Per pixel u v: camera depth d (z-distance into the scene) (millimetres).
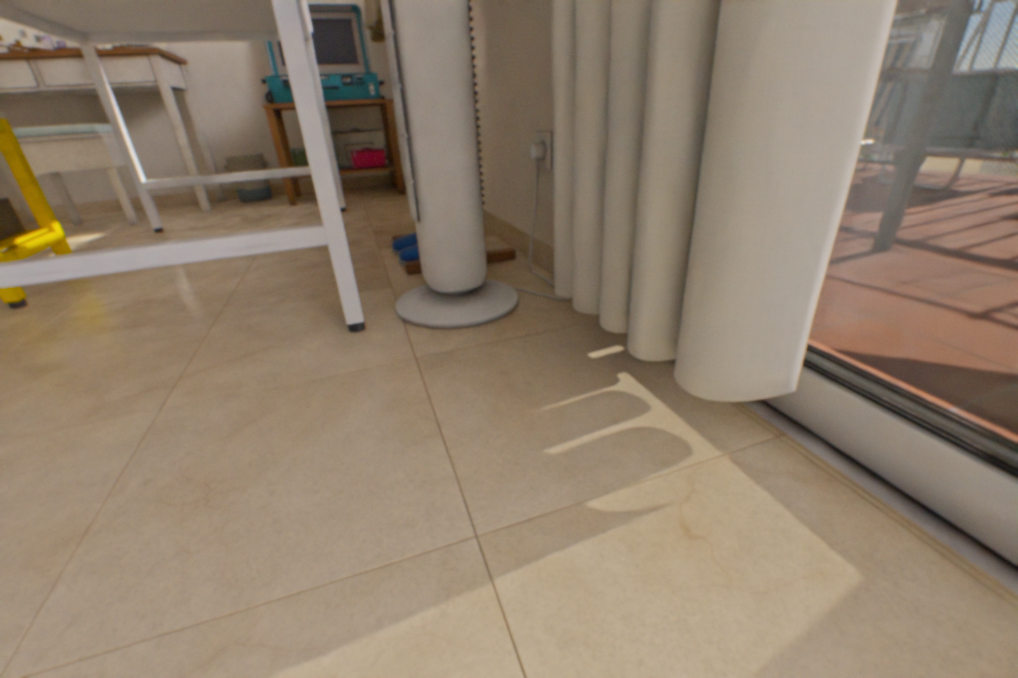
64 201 2158
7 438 614
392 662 337
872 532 417
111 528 463
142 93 2362
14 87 1884
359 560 418
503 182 1372
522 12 1015
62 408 678
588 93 544
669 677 319
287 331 900
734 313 419
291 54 657
